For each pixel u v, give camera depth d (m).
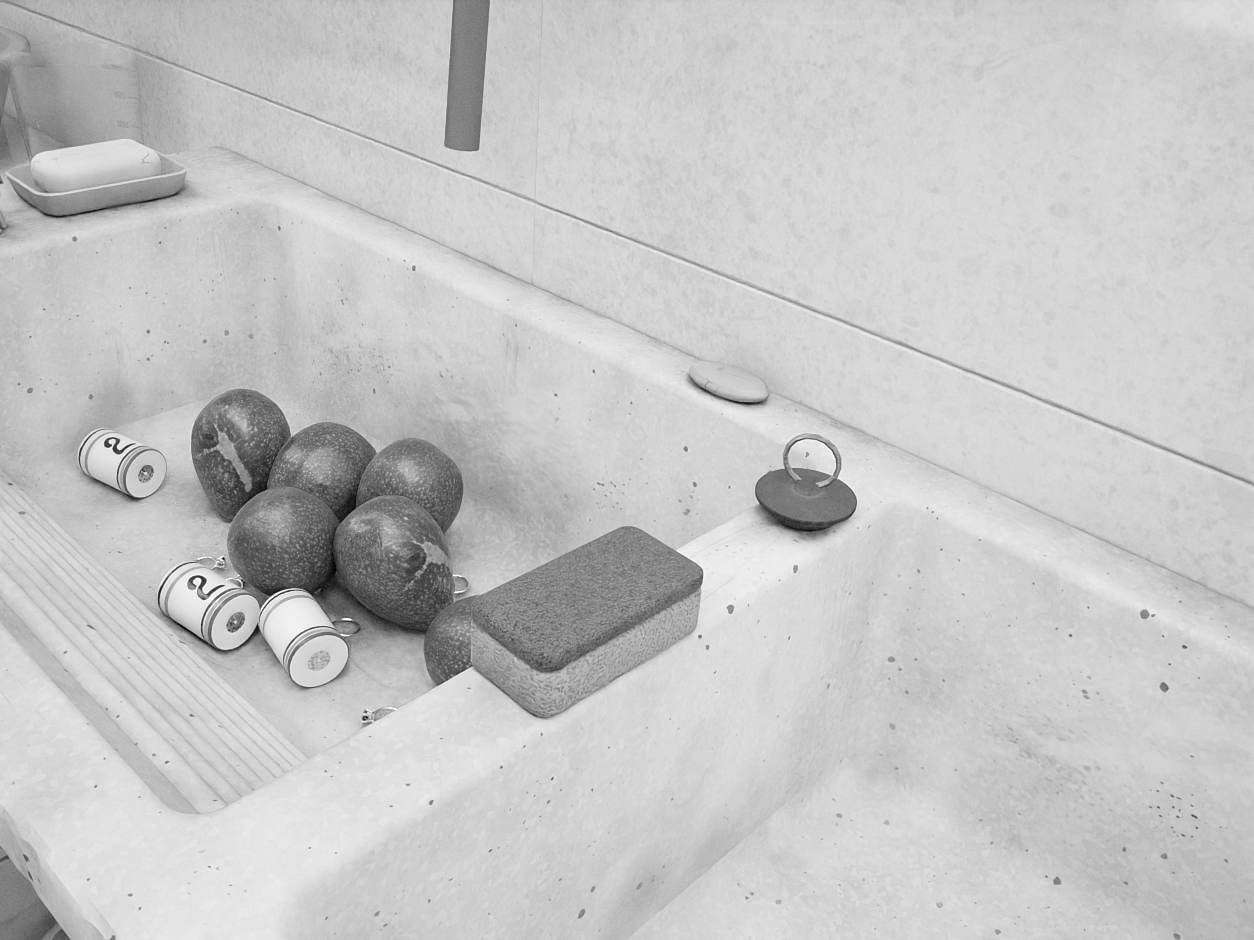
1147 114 0.526
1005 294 0.603
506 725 0.459
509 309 0.814
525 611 0.470
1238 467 0.550
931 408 0.657
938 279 0.627
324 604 0.812
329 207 0.965
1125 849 0.599
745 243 0.708
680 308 0.763
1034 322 0.597
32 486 0.892
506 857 0.469
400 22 0.859
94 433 0.907
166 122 1.151
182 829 0.402
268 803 0.416
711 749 0.567
